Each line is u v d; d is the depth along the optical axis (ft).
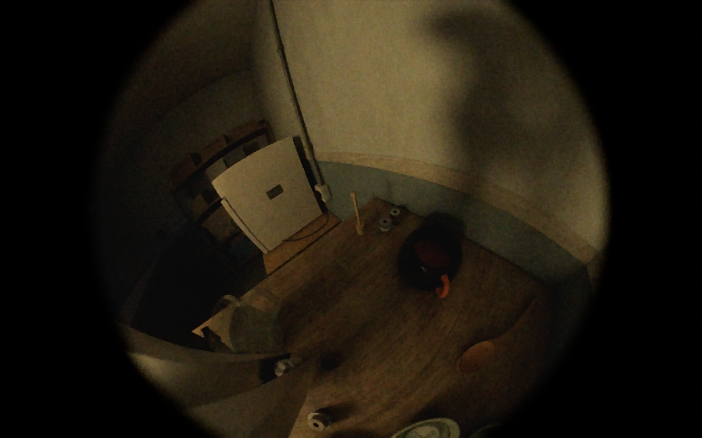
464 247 0.597
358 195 1.536
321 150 1.598
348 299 0.585
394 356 0.292
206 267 3.490
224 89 1.787
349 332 0.437
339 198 2.024
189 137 1.640
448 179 0.589
